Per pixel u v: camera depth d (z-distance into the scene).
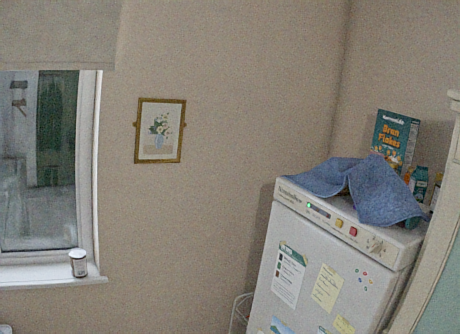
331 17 1.554
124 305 1.457
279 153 1.640
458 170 0.670
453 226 0.680
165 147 1.333
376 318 0.830
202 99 1.354
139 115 1.230
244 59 1.391
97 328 1.417
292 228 1.135
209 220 1.552
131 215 1.349
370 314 0.840
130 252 1.395
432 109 1.250
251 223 1.686
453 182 0.683
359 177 0.929
